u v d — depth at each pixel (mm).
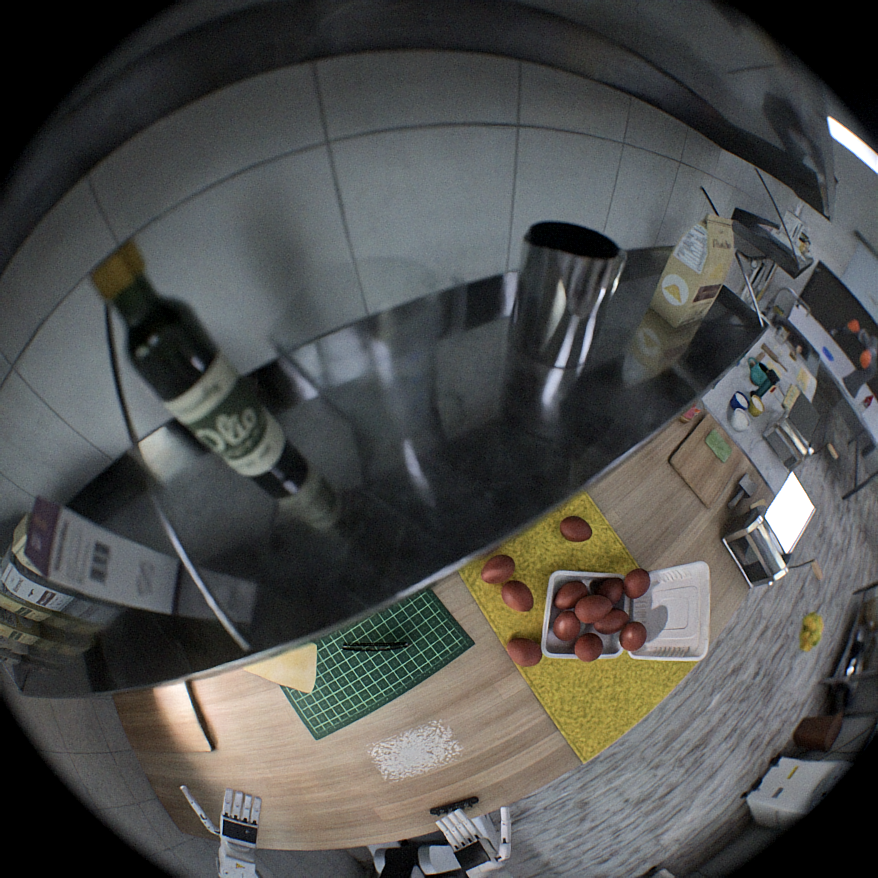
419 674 530
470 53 126
